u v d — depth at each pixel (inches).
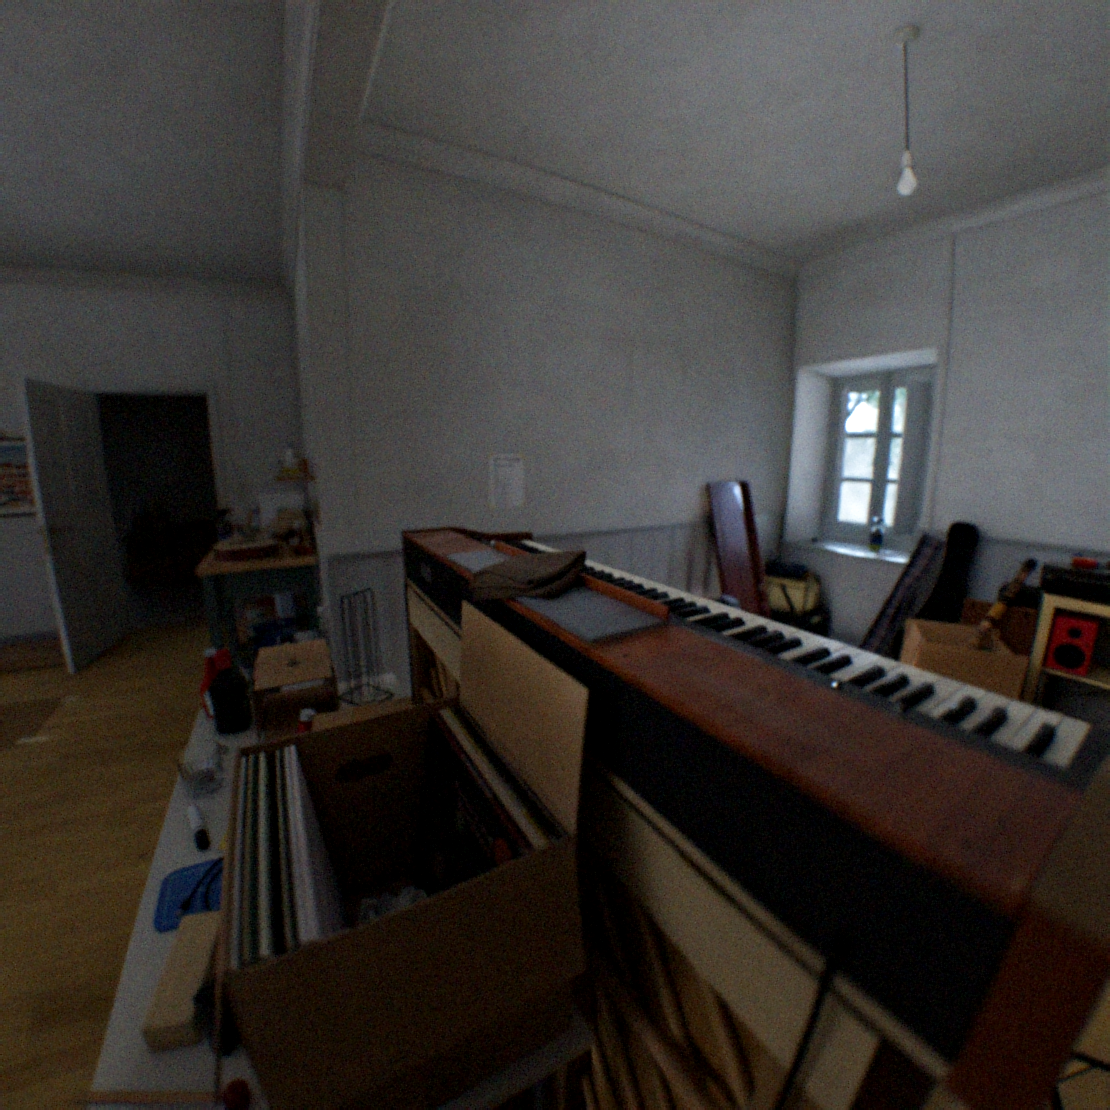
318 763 25.96
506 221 92.94
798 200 98.53
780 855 11.95
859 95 65.31
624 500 118.62
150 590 199.08
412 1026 14.71
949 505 108.42
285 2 50.81
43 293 123.67
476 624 27.08
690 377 122.91
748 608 132.35
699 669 17.55
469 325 92.96
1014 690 77.97
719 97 68.90
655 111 73.07
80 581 122.80
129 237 109.47
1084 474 84.31
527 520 106.28
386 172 80.95
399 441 90.21
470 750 24.72
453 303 90.74
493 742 25.34
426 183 84.50
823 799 10.76
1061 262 82.97
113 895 54.25
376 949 14.38
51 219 96.31
